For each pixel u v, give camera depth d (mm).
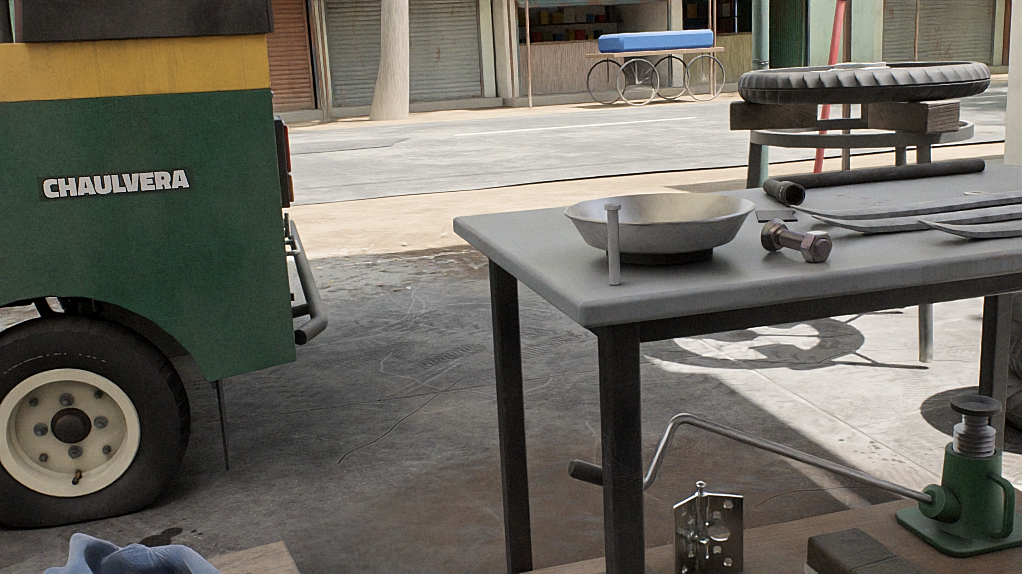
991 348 1233
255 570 942
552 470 1863
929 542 1119
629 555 755
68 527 1731
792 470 1805
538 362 2519
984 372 1250
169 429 1754
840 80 2188
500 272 1034
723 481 1776
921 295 781
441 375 2458
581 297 684
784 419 2051
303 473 1910
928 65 2556
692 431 2014
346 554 1585
